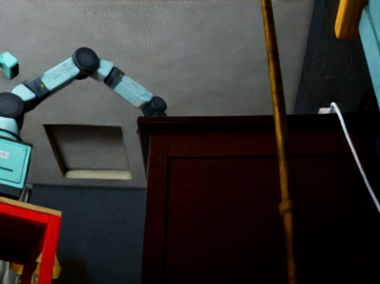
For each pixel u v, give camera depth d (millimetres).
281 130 947
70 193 4539
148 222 1183
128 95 2113
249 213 1188
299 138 1313
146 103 2115
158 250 1133
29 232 1594
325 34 2232
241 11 3090
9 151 1653
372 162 1245
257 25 3160
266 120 1324
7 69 2076
